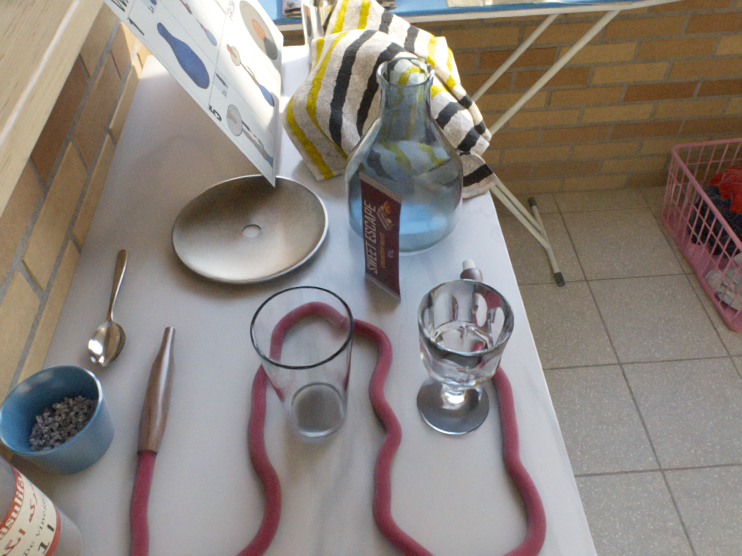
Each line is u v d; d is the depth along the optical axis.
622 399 1.585
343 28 1.005
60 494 0.587
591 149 1.978
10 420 0.587
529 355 0.672
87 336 0.709
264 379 0.647
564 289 1.831
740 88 1.839
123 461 0.607
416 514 0.563
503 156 1.980
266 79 0.966
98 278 0.768
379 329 0.683
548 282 1.853
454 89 0.956
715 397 1.579
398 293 0.718
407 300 0.728
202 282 0.758
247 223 0.820
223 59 0.851
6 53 0.336
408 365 0.668
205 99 0.760
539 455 0.596
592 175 2.064
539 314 1.773
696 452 1.484
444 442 0.608
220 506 0.574
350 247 0.788
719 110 1.894
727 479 1.438
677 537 1.357
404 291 0.737
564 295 1.816
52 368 0.608
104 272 0.774
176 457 0.607
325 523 0.560
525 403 0.633
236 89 0.852
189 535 0.557
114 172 0.905
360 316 0.715
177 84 1.058
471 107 0.966
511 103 1.830
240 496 0.579
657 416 1.550
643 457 1.481
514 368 0.661
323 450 0.607
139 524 0.550
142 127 0.978
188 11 0.810
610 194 2.098
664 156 2.019
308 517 0.564
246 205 0.843
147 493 0.573
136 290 0.753
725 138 1.978
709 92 1.843
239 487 0.585
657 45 1.717
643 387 1.605
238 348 0.691
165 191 0.873
